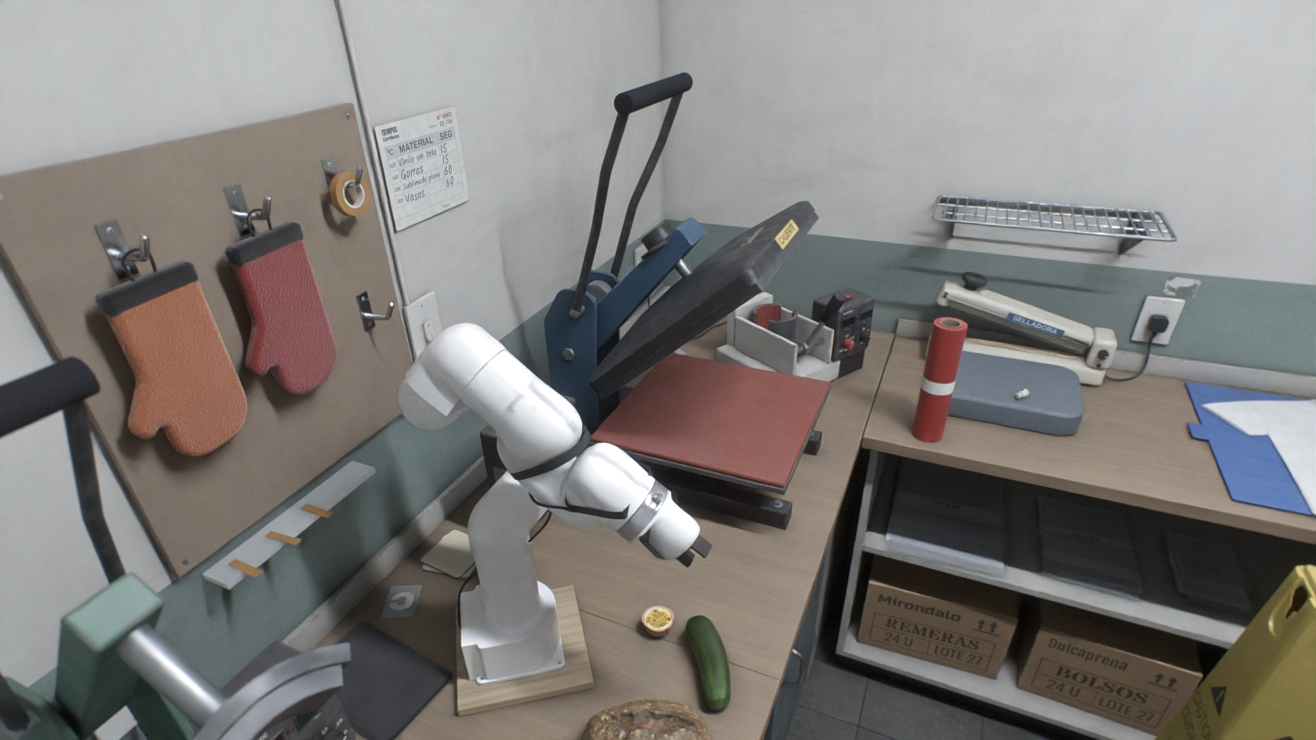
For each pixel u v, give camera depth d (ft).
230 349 2.851
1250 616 4.947
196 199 2.607
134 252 2.353
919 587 5.945
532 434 2.561
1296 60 4.420
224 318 2.801
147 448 2.618
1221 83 4.612
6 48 2.078
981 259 5.772
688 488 4.395
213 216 2.679
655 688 3.313
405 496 4.116
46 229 2.201
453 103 3.843
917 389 5.542
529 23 4.318
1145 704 5.436
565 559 4.082
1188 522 5.781
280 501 3.228
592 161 5.361
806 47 5.571
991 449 4.819
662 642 3.543
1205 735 4.007
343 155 3.177
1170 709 5.356
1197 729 4.103
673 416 4.514
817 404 4.565
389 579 3.997
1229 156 4.772
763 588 3.825
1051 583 5.275
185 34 2.511
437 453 4.316
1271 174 4.726
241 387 2.791
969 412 5.109
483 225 4.297
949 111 5.355
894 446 4.943
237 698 1.516
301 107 2.992
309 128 2.988
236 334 2.863
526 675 3.337
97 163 2.292
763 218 6.419
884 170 5.766
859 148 5.768
